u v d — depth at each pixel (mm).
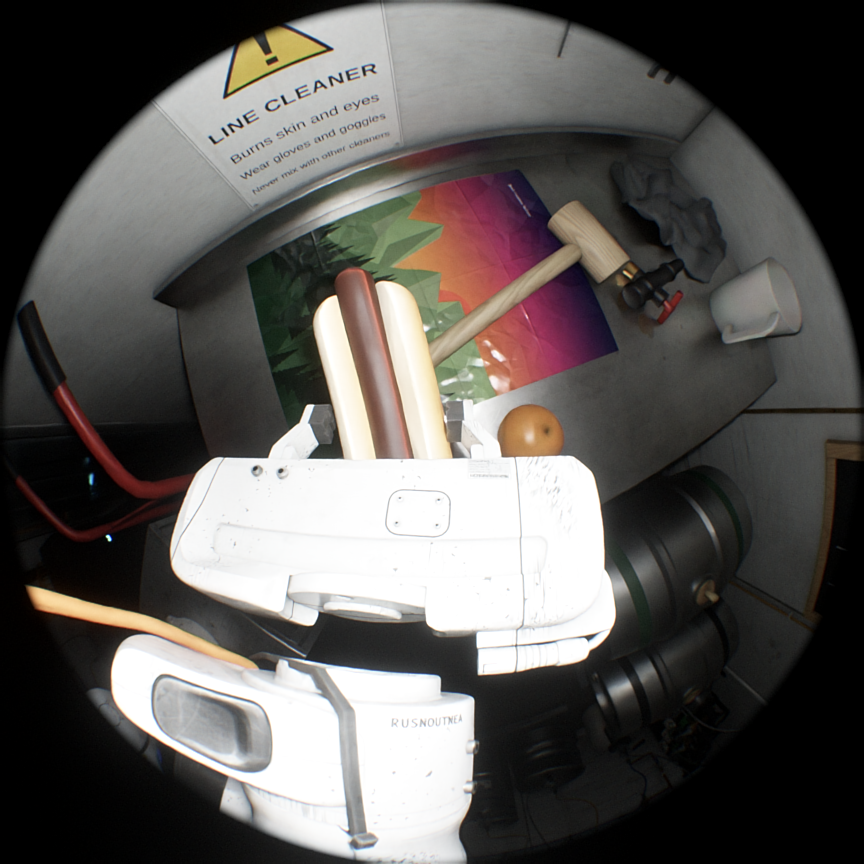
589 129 291
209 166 193
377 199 362
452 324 366
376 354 174
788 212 163
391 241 363
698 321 358
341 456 374
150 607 443
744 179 217
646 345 362
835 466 219
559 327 363
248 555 117
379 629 1308
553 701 1312
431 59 157
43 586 565
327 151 262
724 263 350
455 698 87
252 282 369
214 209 261
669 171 322
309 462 146
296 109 178
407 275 365
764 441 457
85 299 215
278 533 125
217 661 80
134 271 255
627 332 362
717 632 524
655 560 504
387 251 364
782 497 407
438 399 185
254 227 318
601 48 115
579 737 1273
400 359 174
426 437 175
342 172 303
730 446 593
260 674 79
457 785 54
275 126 189
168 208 209
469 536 119
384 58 143
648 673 554
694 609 460
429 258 364
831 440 232
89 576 798
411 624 1304
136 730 126
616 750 900
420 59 155
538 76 190
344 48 116
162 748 57
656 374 363
